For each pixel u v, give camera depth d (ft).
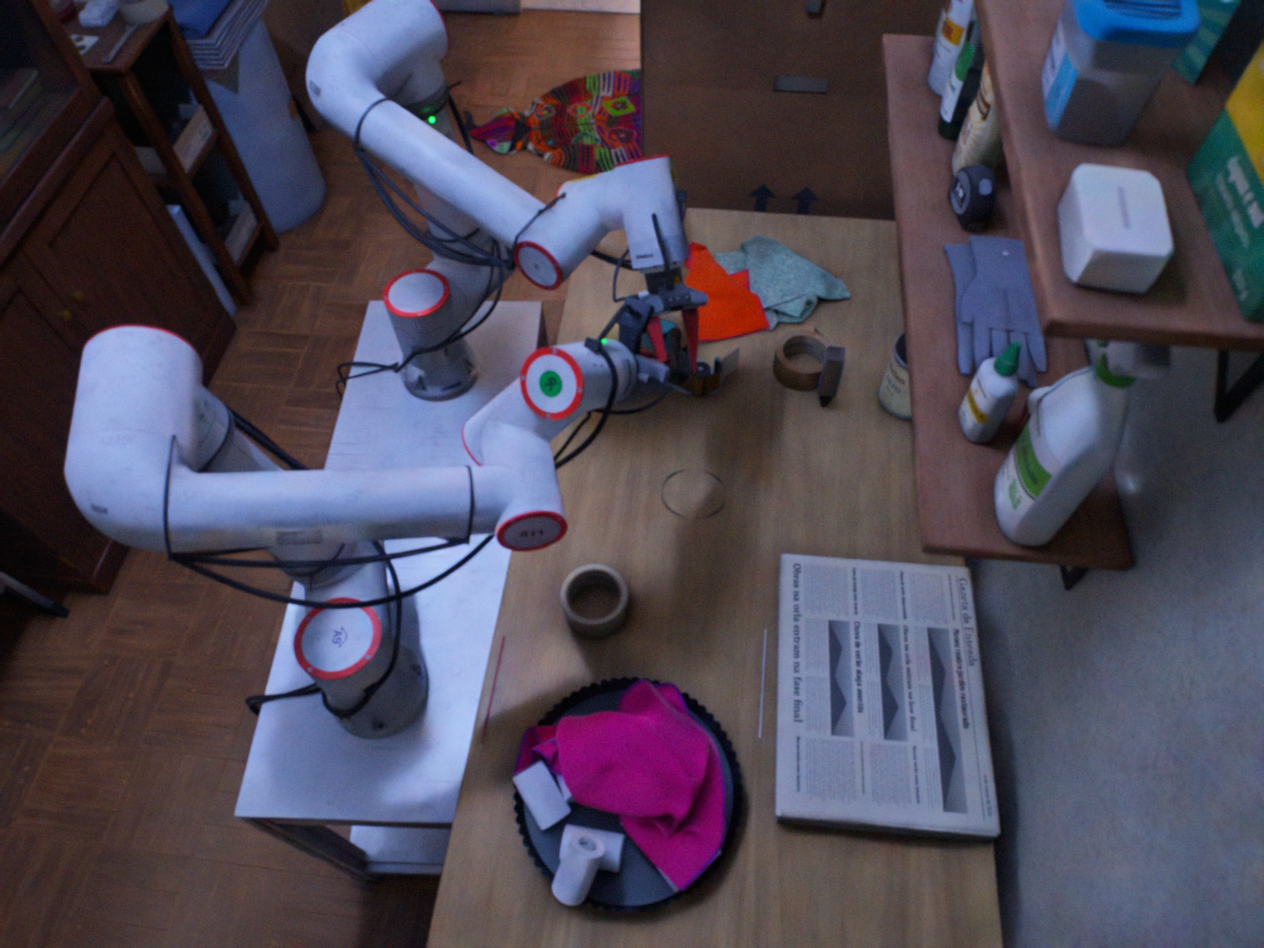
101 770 6.192
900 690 3.805
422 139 3.752
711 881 3.515
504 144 9.996
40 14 5.723
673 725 3.639
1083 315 1.960
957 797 3.551
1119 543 2.856
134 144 7.659
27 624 6.835
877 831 3.596
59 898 5.723
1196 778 2.390
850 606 4.030
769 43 4.994
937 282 3.531
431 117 4.299
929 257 3.612
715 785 3.602
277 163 8.765
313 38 10.307
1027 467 2.655
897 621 3.985
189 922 5.638
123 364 2.793
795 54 5.032
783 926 3.419
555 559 4.342
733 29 4.947
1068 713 3.240
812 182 5.769
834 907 3.453
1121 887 2.734
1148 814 2.619
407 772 4.072
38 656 6.683
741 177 5.800
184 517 2.641
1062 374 3.256
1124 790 2.776
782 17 4.856
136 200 6.917
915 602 4.035
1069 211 2.056
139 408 2.718
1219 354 2.197
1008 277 3.462
